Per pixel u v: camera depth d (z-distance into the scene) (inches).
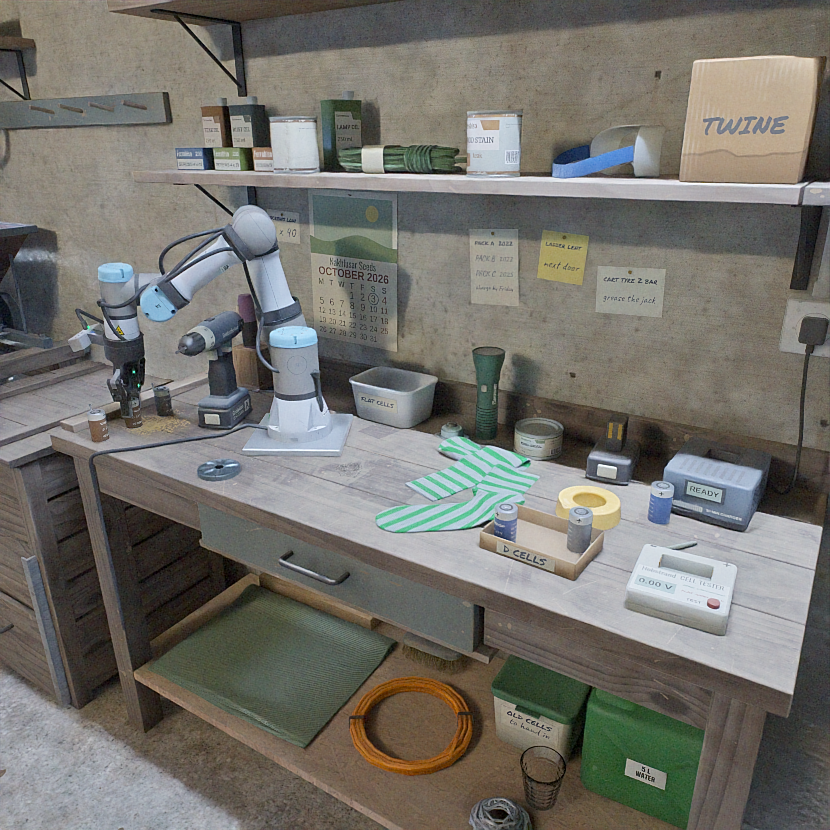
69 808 60.48
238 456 52.45
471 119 42.94
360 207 59.22
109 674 73.63
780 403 46.43
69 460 64.97
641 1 43.32
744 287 45.36
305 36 56.95
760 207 43.42
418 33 51.72
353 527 42.72
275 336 51.45
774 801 56.24
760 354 46.13
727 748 33.49
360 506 45.14
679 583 34.90
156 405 59.83
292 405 52.79
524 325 54.67
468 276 55.95
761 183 35.66
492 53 49.27
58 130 77.70
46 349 82.86
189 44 63.74
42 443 62.77
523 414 56.29
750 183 35.93
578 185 39.27
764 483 44.42
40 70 76.09
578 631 34.65
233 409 57.20
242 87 61.71
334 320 64.76
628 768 49.86
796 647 32.33
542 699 54.23
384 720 59.44
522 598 36.00
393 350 62.19
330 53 56.21
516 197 51.70
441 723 59.07
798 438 43.48
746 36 41.01
